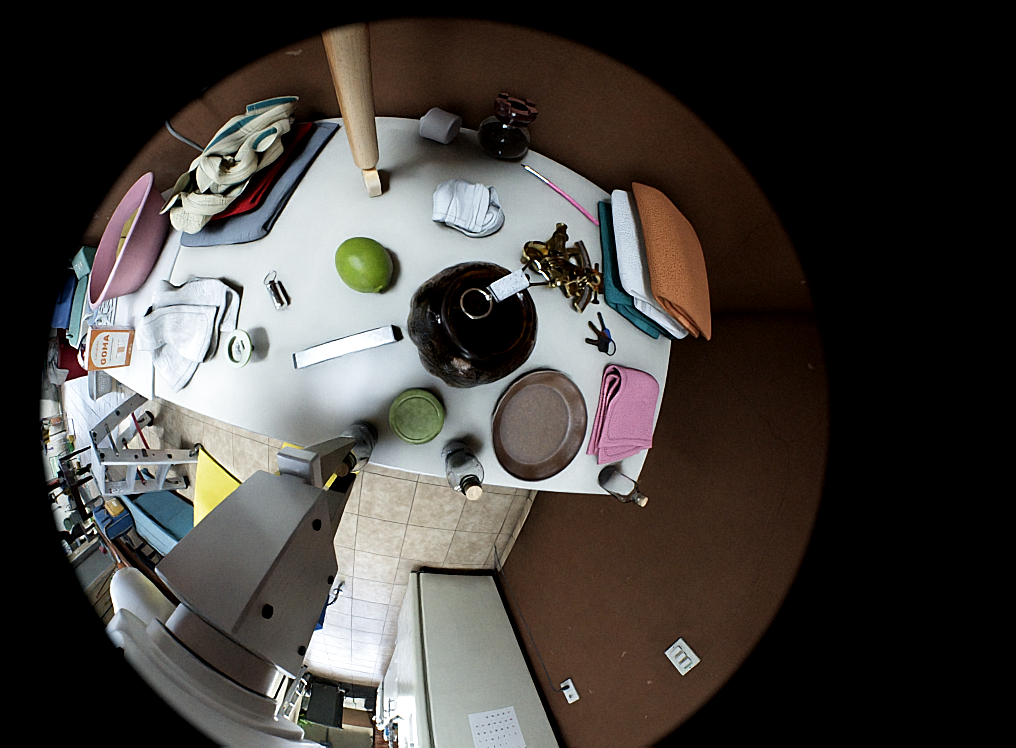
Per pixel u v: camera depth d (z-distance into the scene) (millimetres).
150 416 928
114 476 933
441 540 1350
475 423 297
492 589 1224
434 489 1273
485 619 978
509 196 239
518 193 238
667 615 292
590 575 687
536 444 307
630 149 121
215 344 232
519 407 295
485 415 296
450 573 1422
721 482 305
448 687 548
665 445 546
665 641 238
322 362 264
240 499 86
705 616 170
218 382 249
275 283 224
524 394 292
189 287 176
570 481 333
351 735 1609
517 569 1202
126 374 227
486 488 1304
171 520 829
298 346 256
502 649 774
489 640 833
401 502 1270
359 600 1420
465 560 1407
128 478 536
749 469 219
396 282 254
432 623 915
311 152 176
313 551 97
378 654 1651
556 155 214
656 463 569
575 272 232
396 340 253
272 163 154
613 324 290
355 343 243
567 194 240
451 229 245
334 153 194
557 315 280
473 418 296
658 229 155
